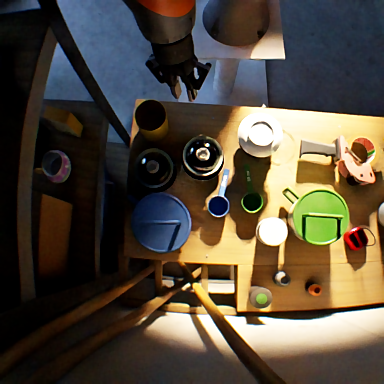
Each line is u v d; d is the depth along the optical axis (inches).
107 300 24.67
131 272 47.44
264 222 36.16
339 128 43.16
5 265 13.45
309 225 34.64
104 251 45.44
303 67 82.85
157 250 31.20
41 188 30.45
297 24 85.82
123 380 13.37
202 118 40.33
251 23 48.02
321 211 35.24
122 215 47.51
